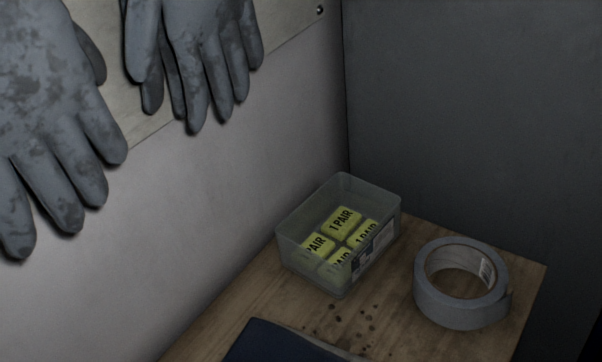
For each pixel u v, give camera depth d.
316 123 0.752
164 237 0.552
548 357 0.829
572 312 0.741
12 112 0.272
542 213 0.670
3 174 0.281
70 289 0.467
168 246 0.562
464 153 0.689
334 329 0.599
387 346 0.574
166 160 0.518
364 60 0.698
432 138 0.707
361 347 0.577
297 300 0.637
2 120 0.270
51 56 0.281
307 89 0.702
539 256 0.716
